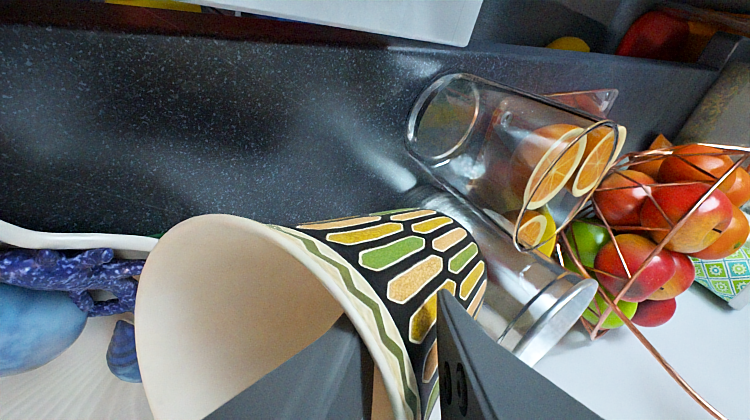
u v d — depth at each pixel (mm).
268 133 183
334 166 221
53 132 133
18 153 130
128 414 213
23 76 120
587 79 347
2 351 131
